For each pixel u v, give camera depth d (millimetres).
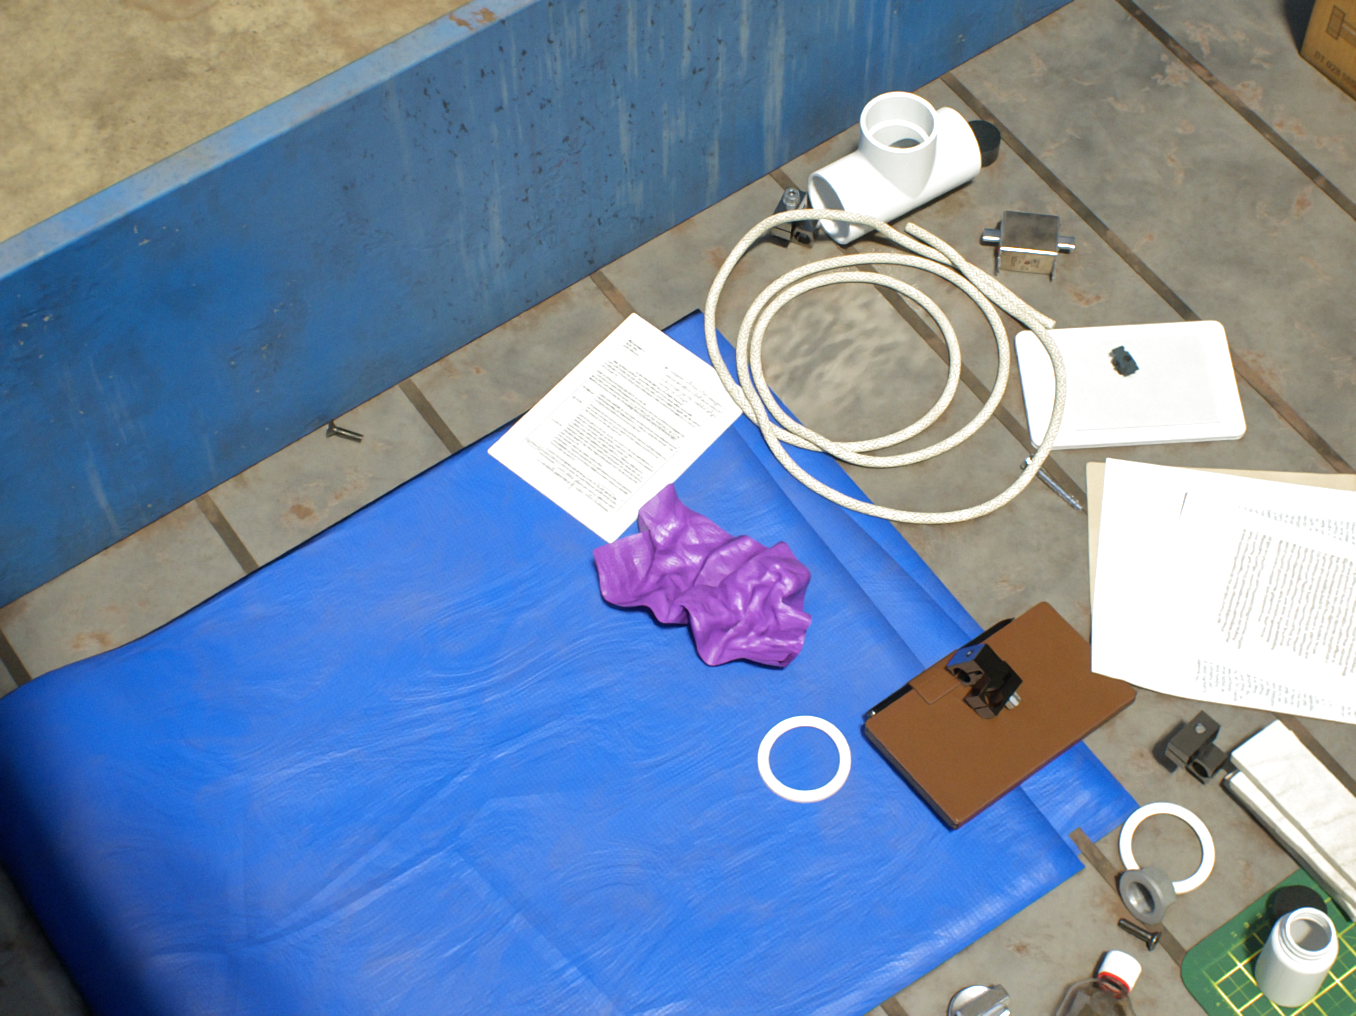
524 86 1884
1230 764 1873
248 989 1725
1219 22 2294
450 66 1813
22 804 1794
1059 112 2233
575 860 1827
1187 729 1827
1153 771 1869
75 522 1927
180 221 1750
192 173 1728
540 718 1892
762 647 1921
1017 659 1902
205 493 2009
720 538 1977
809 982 1774
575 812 1849
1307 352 2085
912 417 2049
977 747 1850
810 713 1894
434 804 1852
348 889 1813
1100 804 1852
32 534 1904
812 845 1833
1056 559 1973
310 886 1813
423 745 1879
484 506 1998
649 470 2014
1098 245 2149
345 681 1909
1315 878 1813
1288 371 2074
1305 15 2299
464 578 1960
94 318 1768
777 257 2142
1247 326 2100
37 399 1793
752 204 2175
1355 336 2094
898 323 2103
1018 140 2213
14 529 1885
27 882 1779
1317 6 2211
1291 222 2163
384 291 1961
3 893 1816
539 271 2077
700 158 2106
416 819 1844
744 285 2125
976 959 1787
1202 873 1817
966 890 1813
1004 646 1908
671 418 2043
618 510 1993
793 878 1819
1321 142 2213
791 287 2113
